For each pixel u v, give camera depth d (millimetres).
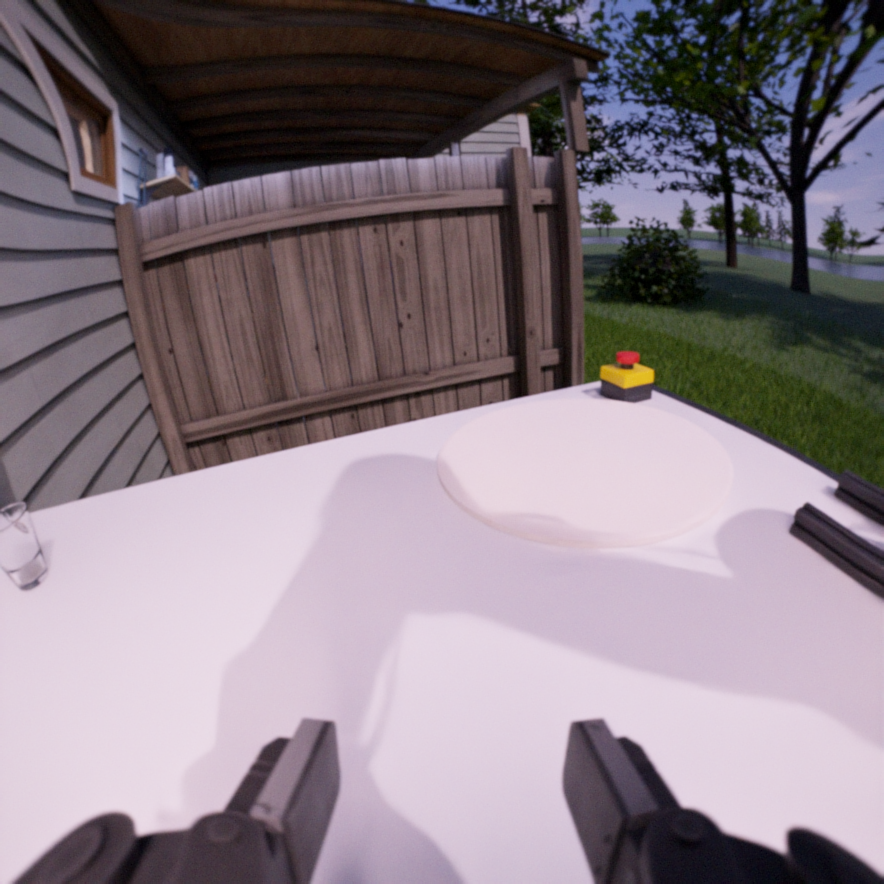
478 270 2400
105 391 1455
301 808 58
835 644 248
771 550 374
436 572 426
